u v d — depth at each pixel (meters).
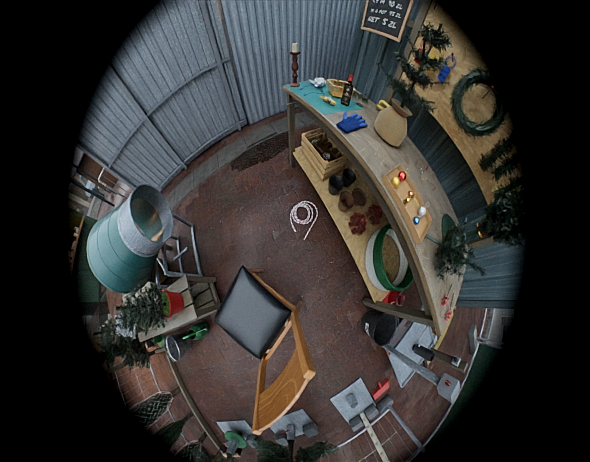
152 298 0.360
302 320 0.985
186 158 1.427
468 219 0.352
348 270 1.119
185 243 1.163
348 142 0.469
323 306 1.024
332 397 0.678
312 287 1.080
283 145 1.580
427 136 0.504
